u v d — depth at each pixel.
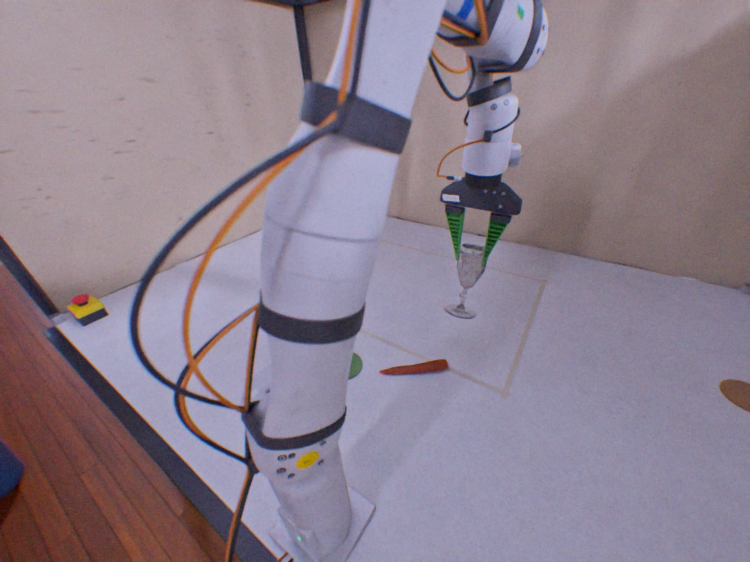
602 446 0.590
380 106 0.174
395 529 0.489
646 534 0.475
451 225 0.621
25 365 1.972
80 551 1.160
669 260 1.072
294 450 0.280
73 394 1.770
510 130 0.463
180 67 1.082
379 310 0.967
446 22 0.255
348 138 0.171
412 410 0.667
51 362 1.988
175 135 1.131
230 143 1.307
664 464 0.560
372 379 0.740
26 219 0.877
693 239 1.013
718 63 0.821
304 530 0.404
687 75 0.859
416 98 1.289
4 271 3.048
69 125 0.899
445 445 0.600
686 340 0.820
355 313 0.251
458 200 0.573
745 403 0.652
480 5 0.193
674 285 1.037
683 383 0.706
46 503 1.300
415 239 1.402
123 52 0.953
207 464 0.583
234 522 0.308
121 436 1.545
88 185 0.971
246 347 0.844
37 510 1.279
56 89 0.859
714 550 0.457
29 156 0.850
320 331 0.231
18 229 0.872
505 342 0.833
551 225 1.235
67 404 1.714
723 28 0.790
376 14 0.153
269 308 0.233
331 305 0.227
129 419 0.671
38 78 0.828
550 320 0.904
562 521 0.492
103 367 0.797
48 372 1.916
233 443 0.616
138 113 1.024
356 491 0.527
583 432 0.615
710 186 0.933
